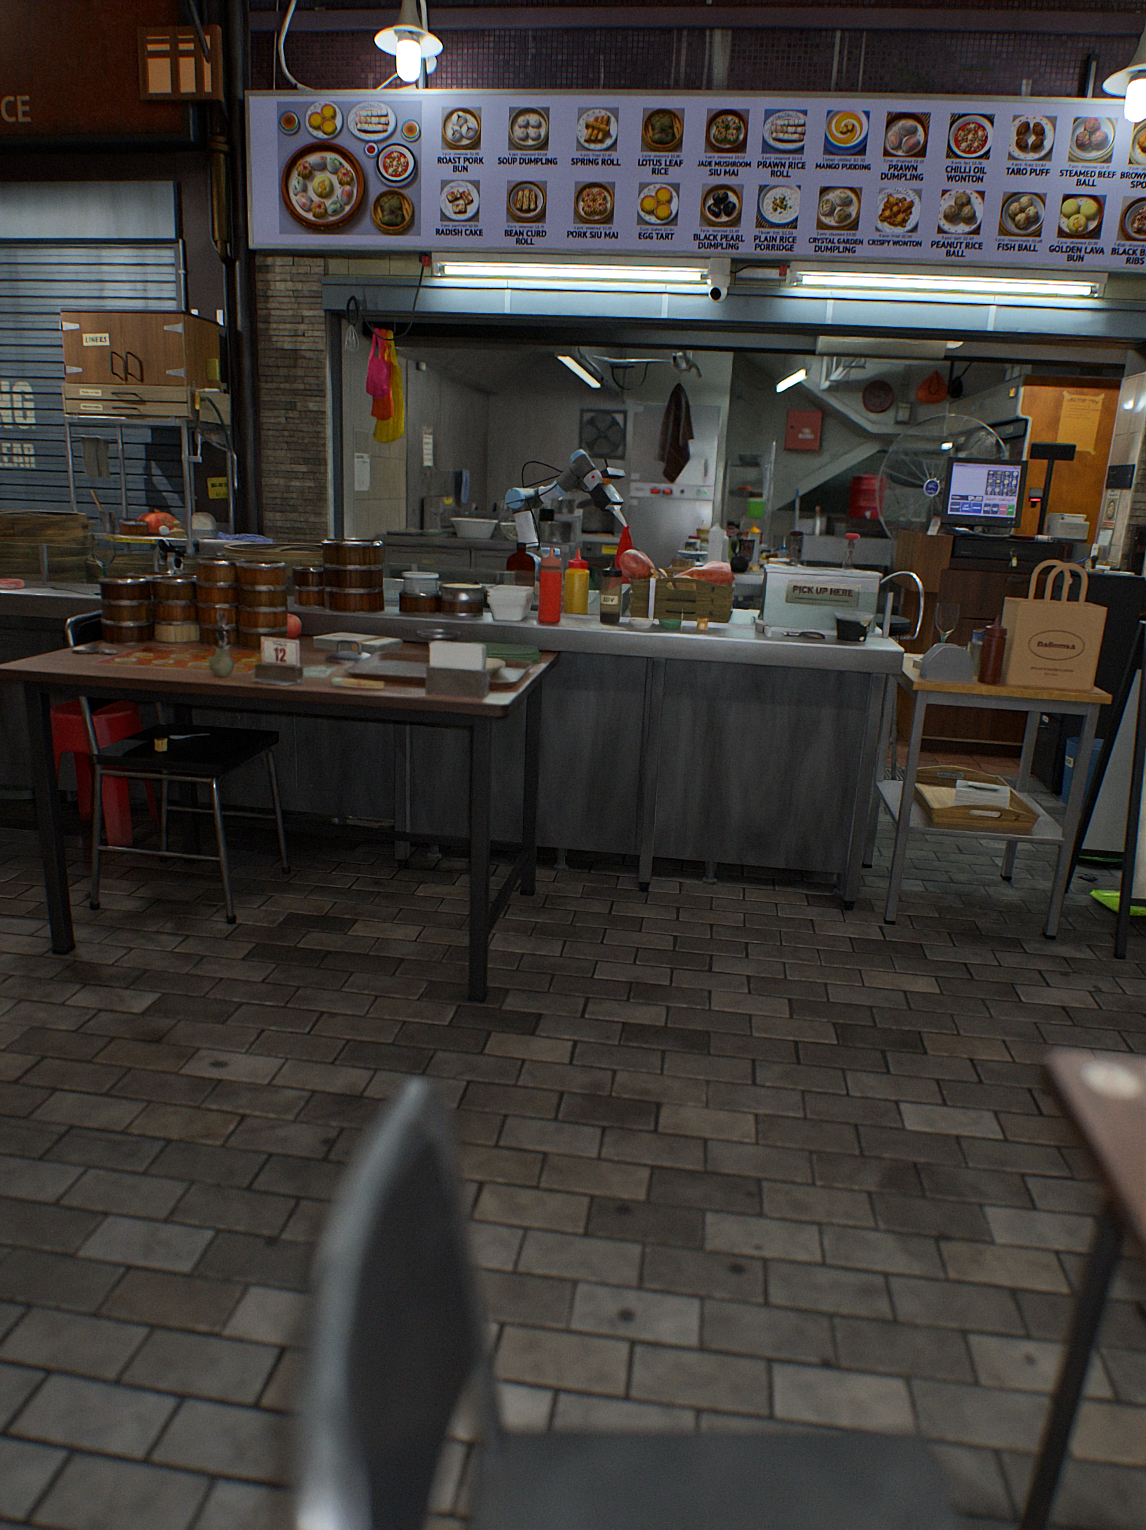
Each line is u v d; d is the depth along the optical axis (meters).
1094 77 4.047
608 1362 1.480
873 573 3.026
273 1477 1.277
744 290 4.424
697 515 8.190
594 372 6.809
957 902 3.279
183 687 2.322
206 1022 2.348
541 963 2.724
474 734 2.315
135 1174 1.826
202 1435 1.328
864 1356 1.510
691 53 4.248
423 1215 0.698
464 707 2.249
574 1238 1.727
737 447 9.517
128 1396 1.379
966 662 2.861
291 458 4.924
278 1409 1.376
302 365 4.795
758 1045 2.369
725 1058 2.307
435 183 4.390
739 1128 2.050
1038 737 4.751
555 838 3.291
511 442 8.938
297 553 3.235
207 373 4.617
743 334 5.465
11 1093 2.035
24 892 3.001
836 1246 1.735
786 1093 2.179
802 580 3.034
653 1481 0.807
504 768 3.249
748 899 3.224
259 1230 1.706
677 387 6.521
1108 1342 1.550
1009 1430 1.392
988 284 4.251
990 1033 2.466
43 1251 1.631
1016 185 4.108
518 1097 2.122
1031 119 4.036
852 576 3.009
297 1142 1.939
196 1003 2.424
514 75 4.357
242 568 2.707
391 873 3.289
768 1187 1.879
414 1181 0.681
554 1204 1.806
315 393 4.824
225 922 2.875
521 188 4.352
